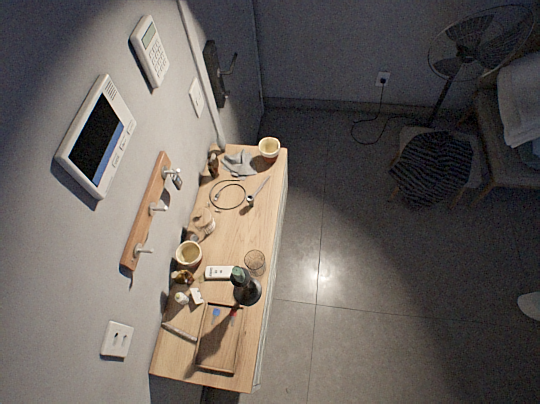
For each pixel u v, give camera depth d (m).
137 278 0.855
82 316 0.634
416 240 1.958
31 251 0.493
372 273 1.888
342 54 2.069
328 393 1.612
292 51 2.109
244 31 1.720
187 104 1.072
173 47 0.920
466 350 1.642
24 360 0.502
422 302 1.784
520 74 1.537
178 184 0.951
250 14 1.797
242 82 1.801
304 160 2.305
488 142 1.796
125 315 0.807
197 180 1.239
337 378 1.642
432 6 1.693
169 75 0.919
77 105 0.566
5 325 0.463
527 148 1.588
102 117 0.610
